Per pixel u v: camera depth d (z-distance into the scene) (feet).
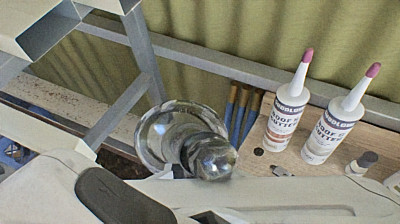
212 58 2.295
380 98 2.074
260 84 2.233
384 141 2.040
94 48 3.235
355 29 1.726
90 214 0.240
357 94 1.489
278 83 2.134
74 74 4.190
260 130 2.366
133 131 3.445
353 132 2.108
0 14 1.362
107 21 2.610
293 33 1.912
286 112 1.752
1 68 1.410
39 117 3.715
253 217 0.523
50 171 0.252
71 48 3.563
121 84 3.798
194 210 0.459
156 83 2.768
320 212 0.532
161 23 2.454
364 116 2.021
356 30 1.732
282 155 2.239
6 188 0.253
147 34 2.300
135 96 2.575
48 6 1.371
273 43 2.068
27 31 1.528
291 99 1.680
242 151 2.278
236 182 0.633
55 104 3.731
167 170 0.772
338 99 1.662
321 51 1.920
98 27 2.578
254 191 0.595
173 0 2.122
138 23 2.143
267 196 0.575
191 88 3.056
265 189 0.601
